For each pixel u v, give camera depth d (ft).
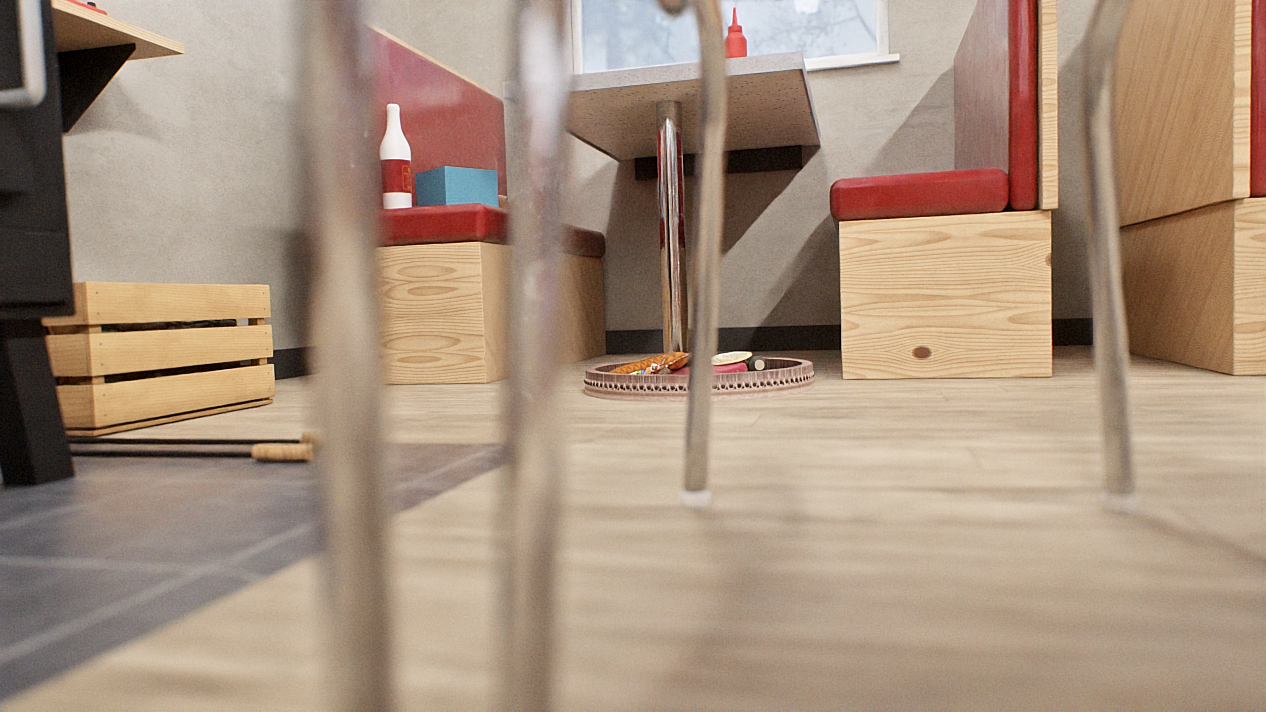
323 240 0.944
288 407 5.976
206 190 7.655
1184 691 1.376
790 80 6.977
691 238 10.470
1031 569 1.991
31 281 3.180
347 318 0.953
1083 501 2.603
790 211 10.161
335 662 0.990
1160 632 1.610
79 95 6.229
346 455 0.964
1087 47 2.233
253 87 8.283
